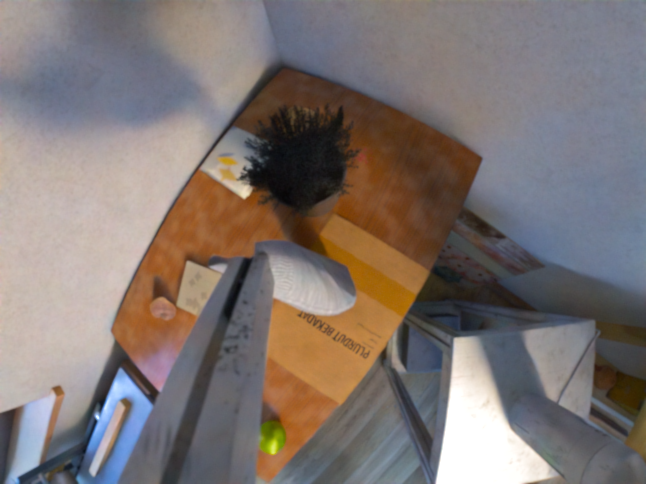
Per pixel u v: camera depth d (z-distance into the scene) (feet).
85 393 1.521
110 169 1.063
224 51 1.252
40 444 1.059
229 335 0.222
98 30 0.615
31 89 0.526
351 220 1.410
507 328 1.224
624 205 0.821
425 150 1.429
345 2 0.967
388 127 1.493
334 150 1.068
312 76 1.666
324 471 3.328
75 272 1.111
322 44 1.365
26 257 0.785
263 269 0.311
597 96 0.587
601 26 0.398
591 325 1.002
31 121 0.584
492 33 0.705
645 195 0.681
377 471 3.207
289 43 1.502
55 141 0.717
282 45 1.558
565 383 0.967
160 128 1.224
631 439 0.824
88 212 1.051
